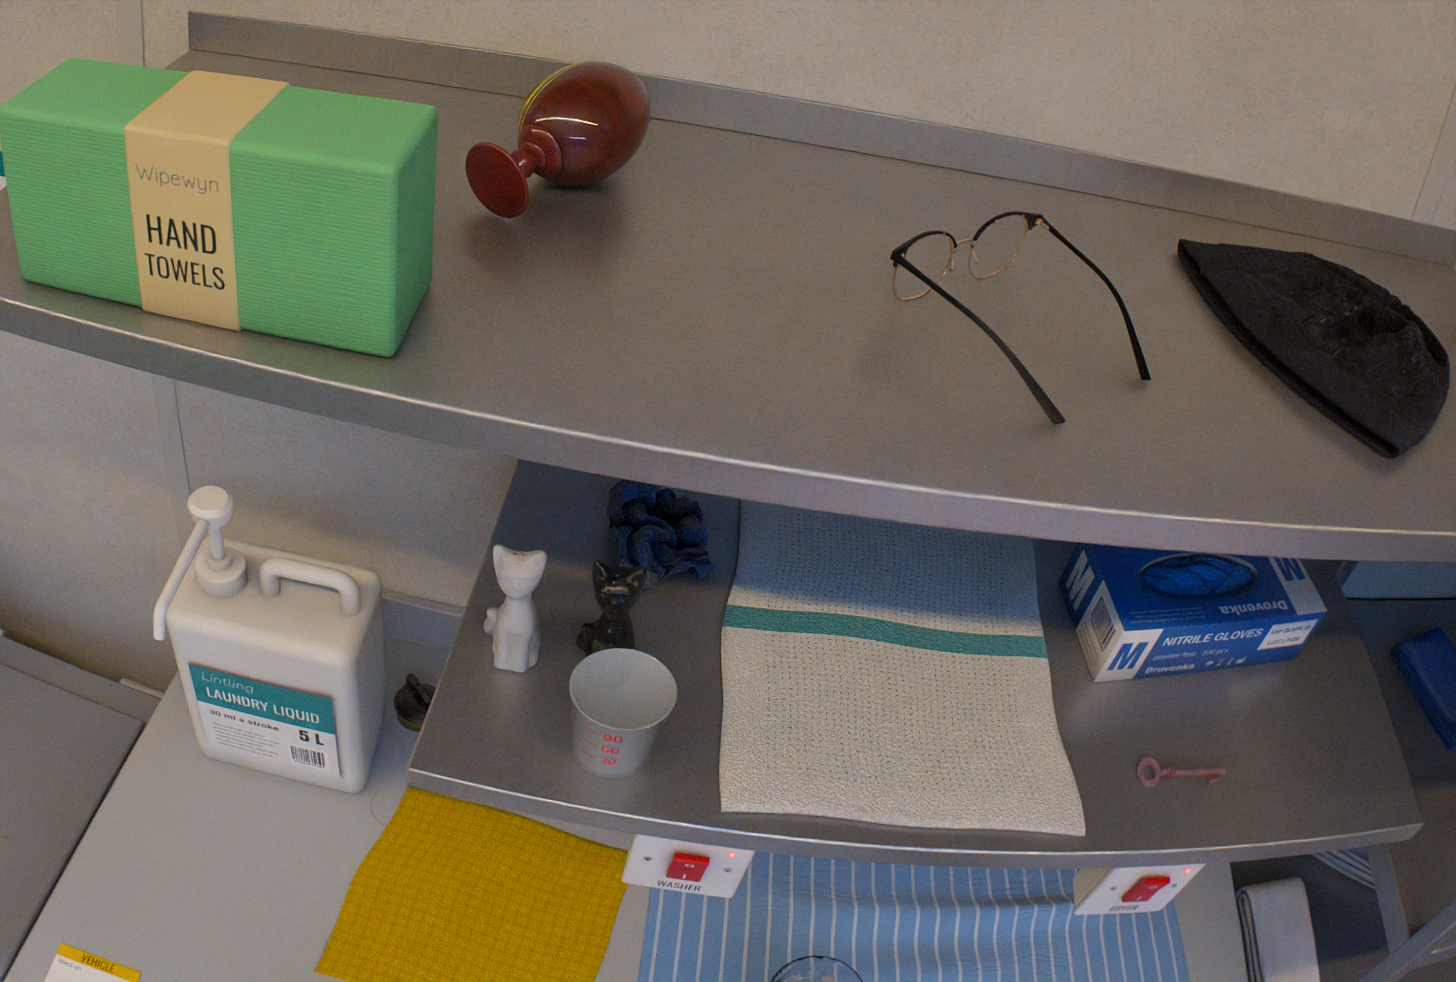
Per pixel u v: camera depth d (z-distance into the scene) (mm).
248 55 924
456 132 822
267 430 1114
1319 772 650
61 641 1406
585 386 560
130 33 943
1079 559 850
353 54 905
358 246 536
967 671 788
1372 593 945
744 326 622
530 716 742
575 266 666
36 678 1193
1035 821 648
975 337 627
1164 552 826
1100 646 777
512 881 921
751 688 772
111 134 532
